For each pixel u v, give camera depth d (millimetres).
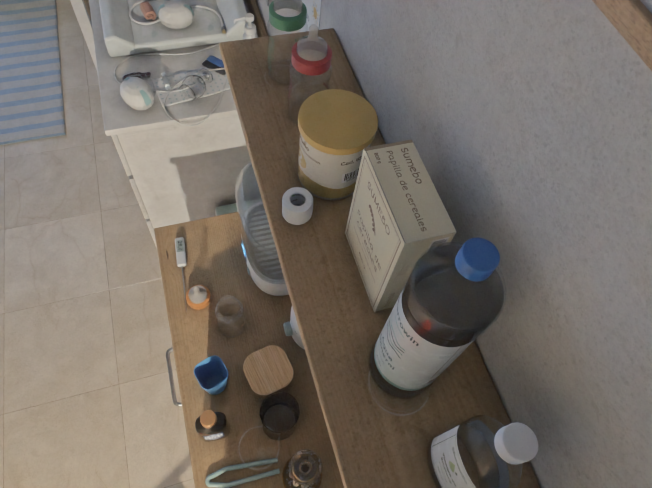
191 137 1579
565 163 452
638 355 417
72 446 1845
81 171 2442
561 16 421
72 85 2709
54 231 2270
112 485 1794
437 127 668
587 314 466
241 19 1474
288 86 895
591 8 390
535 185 499
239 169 1779
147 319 2104
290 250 732
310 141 680
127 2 1669
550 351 532
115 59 1585
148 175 1668
